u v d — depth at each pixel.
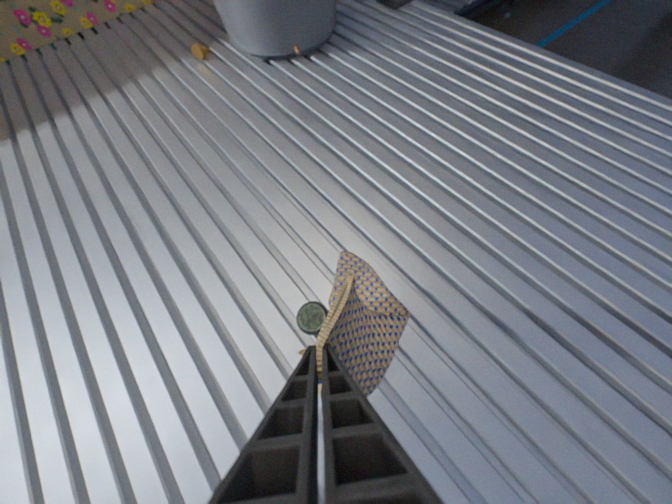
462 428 0.185
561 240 0.233
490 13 2.148
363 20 0.435
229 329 0.215
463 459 0.168
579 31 1.948
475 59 0.365
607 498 0.156
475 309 0.211
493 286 0.227
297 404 0.062
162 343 0.214
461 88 0.346
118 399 0.197
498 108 0.317
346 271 0.217
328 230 0.254
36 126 0.359
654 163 0.265
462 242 0.238
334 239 0.258
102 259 0.254
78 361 0.212
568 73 0.338
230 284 0.246
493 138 0.302
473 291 0.217
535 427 0.173
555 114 0.306
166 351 0.211
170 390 0.199
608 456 0.164
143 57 0.426
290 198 0.289
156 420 0.189
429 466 0.167
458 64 0.363
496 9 2.172
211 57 0.412
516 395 0.182
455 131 0.307
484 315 0.219
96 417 0.193
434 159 0.292
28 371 0.210
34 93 0.397
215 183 0.306
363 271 0.224
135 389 0.206
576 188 0.257
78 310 0.232
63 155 0.328
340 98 0.345
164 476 0.176
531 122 0.306
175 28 0.465
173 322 0.221
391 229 0.258
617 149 0.280
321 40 0.394
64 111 0.371
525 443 0.179
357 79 0.361
